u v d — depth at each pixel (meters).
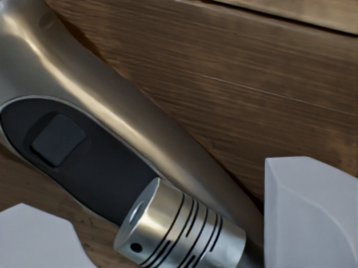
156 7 0.230
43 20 0.225
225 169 0.259
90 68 0.230
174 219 0.220
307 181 0.193
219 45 0.231
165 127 0.236
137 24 0.236
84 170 0.240
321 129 0.237
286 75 0.229
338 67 0.222
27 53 0.223
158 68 0.243
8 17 0.219
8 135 0.243
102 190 0.243
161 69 0.243
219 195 0.239
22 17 0.220
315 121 0.236
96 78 0.230
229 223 0.227
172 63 0.240
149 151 0.232
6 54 0.223
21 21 0.220
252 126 0.245
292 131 0.241
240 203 0.244
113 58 0.247
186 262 0.218
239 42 0.228
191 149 0.239
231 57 0.232
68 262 0.161
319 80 0.227
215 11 0.225
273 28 0.221
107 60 0.248
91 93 0.228
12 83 0.228
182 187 0.235
